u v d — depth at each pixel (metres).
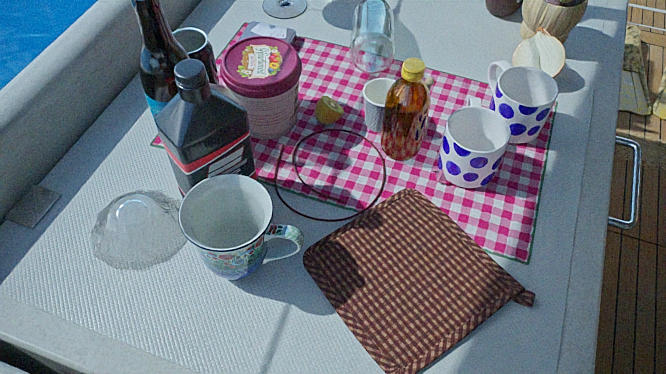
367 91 0.817
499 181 0.781
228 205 0.661
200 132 0.596
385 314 0.651
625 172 2.023
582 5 0.880
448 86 0.898
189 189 0.661
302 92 0.885
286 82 0.741
